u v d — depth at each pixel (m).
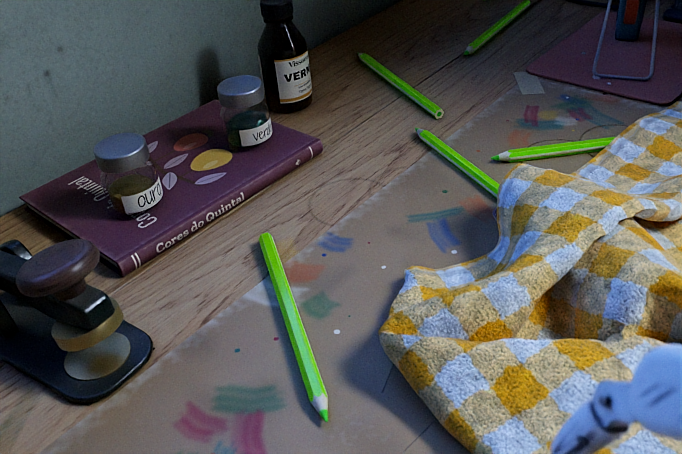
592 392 0.348
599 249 0.406
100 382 0.411
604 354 0.362
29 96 0.580
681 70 0.692
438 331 0.390
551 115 0.643
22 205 0.587
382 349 0.423
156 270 0.502
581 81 0.688
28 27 0.560
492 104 0.669
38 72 0.579
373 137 0.636
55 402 0.409
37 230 0.555
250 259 0.505
